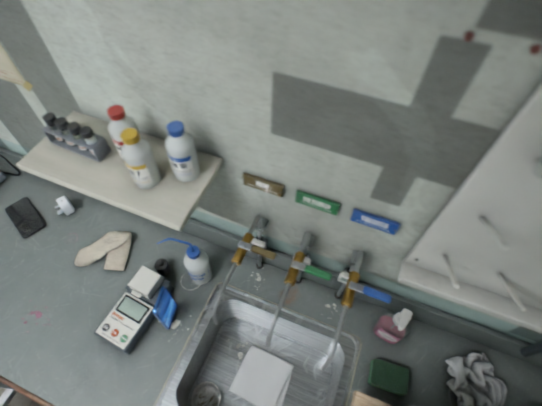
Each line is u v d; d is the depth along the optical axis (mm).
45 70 794
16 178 1307
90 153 785
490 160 507
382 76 489
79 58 714
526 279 682
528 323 724
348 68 500
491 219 595
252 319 1155
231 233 1082
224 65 583
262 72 564
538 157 474
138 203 712
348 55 484
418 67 459
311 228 877
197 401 1048
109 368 933
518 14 373
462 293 761
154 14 556
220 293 744
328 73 519
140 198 719
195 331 987
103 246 1123
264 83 580
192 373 1016
